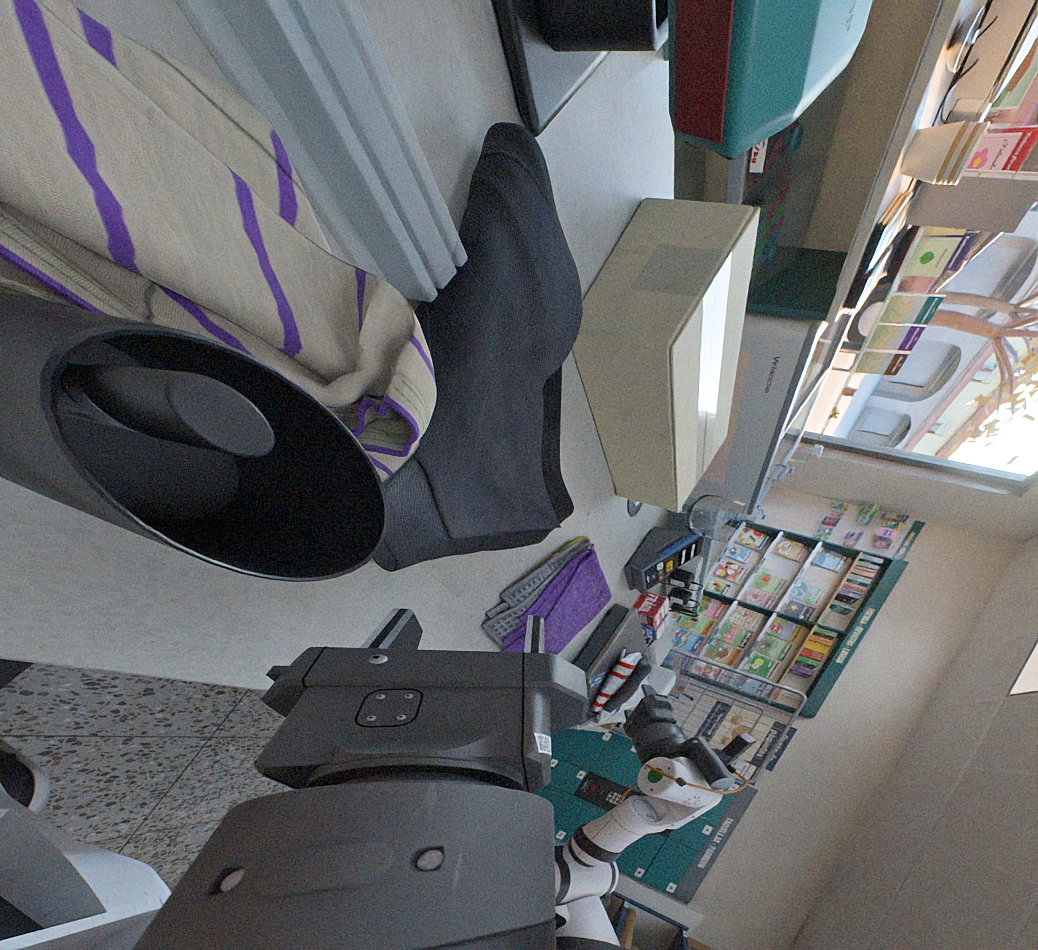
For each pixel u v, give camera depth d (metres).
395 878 0.066
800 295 0.955
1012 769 1.670
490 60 0.162
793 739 2.635
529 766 0.117
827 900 2.307
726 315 0.290
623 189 0.249
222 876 0.064
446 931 0.064
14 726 0.653
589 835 0.475
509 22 0.155
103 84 0.093
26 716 0.659
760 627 2.797
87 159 0.094
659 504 0.455
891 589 2.612
